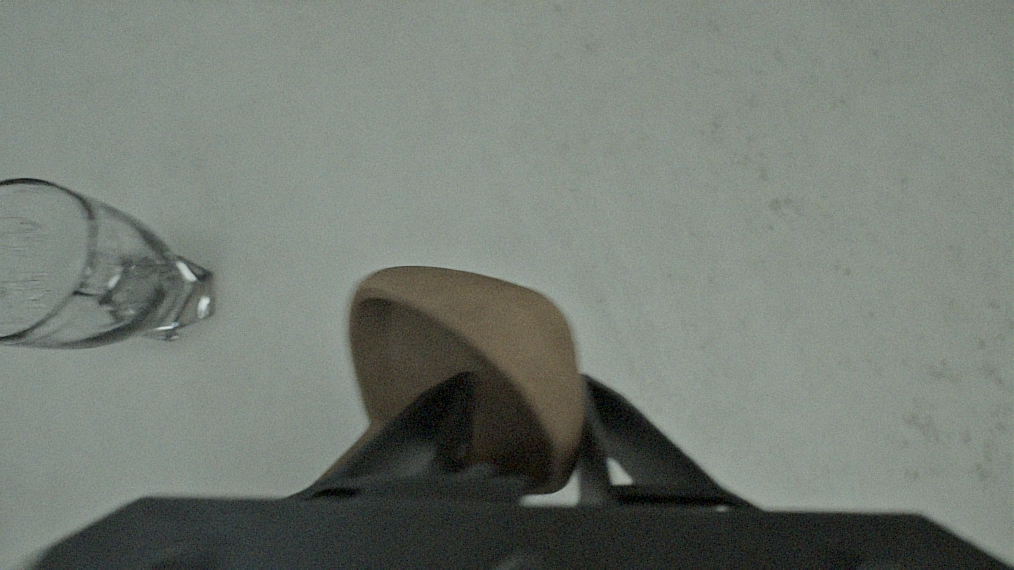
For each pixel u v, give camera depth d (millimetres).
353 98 318
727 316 287
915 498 264
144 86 315
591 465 90
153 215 293
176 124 309
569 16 340
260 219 294
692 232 300
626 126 318
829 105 327
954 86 334
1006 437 274
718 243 299
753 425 271
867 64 337
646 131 318
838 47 340
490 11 339
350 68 324
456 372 127
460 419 101
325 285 285
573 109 321
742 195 308
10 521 248
